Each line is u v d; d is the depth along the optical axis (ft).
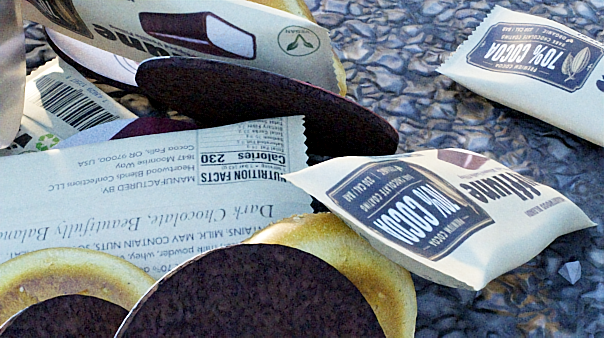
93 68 1.577
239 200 1.290
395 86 1.706
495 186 1.332
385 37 1.797
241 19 1.359
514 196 1.340
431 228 1.142
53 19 1.574
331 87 1.412
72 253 1.214
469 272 1.084
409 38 1.801
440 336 1.356
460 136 1.633
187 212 1.287
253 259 1.086
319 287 1.125
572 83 1.646
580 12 1.897
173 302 1.040
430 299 1.398
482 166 1.390
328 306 1.130
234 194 1.295
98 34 1.527
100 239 1.282
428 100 1.688
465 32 1.826
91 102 1.523
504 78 1.661
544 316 1.392
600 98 1.629
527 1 1.908
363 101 1.674
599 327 1.385
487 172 1.372
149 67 1.354
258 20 1.352
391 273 1.185
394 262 1.194
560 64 1.671
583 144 1.642
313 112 1.355
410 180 1.190
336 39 1.783
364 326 1.153
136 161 1.329
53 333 1.025
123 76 1.577
